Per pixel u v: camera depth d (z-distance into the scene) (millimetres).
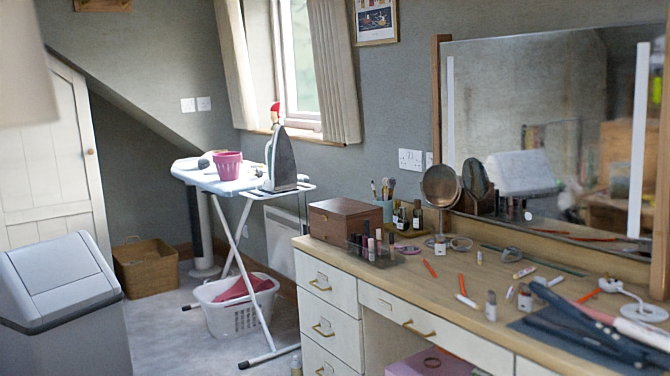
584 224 1606
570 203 1633
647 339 1215
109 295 2053
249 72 3375
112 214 4062
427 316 1557
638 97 1417
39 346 1857
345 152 2711
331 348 2062
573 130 1586
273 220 3334
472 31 1924
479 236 2025
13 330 1902
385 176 2474
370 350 1917
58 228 3296
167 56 3426
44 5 3034
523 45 1680
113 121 3973
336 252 1984
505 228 1917
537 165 1708
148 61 3370
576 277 1635
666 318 1345
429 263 1820
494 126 1824
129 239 4154
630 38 1410
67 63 3207
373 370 1938
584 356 1202
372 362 1930
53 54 3162
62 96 3205
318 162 2943
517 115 1740
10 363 1975
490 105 1824
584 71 1529
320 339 2124
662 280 1433
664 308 1407
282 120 3368
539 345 1263
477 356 1414
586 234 1606
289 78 3519
